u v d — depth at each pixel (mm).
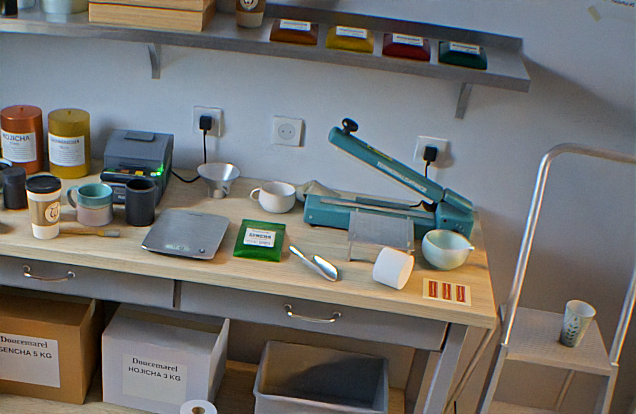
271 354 2724
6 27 2125
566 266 2487
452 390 2856
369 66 2007
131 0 2048
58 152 2411
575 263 2474
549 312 2342
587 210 2364
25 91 2501
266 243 2137
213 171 2417
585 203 2352
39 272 2248
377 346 2811
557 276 2514
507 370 2760
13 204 2273
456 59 1968
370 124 2353
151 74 2393
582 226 2397
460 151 2344
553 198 2366
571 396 2767
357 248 2210
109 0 2059
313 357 2700
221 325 2603
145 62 2374
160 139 2331
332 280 2061
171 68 2371
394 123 2336
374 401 2733
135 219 2225
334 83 2302
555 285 2534
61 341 2536
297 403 2466
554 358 2163
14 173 2233
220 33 2064
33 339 2549
